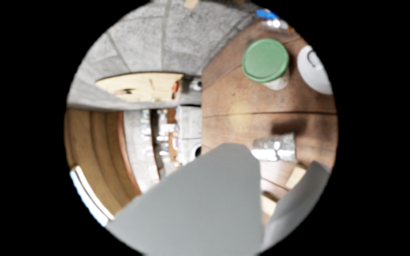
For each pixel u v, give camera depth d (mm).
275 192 91
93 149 628
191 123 1417
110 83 274
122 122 1332
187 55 279
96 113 749
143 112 1577
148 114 1526
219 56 247
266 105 130
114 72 220
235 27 106
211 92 339
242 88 185
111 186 796
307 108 51
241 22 78
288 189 67
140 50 172
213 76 310
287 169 83
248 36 103
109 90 346
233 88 216
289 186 61
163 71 386
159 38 147
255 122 162
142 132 1610
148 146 1631
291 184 59
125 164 1396
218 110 302
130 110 1425
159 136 1796
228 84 234
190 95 944
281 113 101
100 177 615
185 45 212
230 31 129
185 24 107
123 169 1381
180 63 338
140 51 178
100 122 909
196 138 1543
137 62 240
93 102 388
